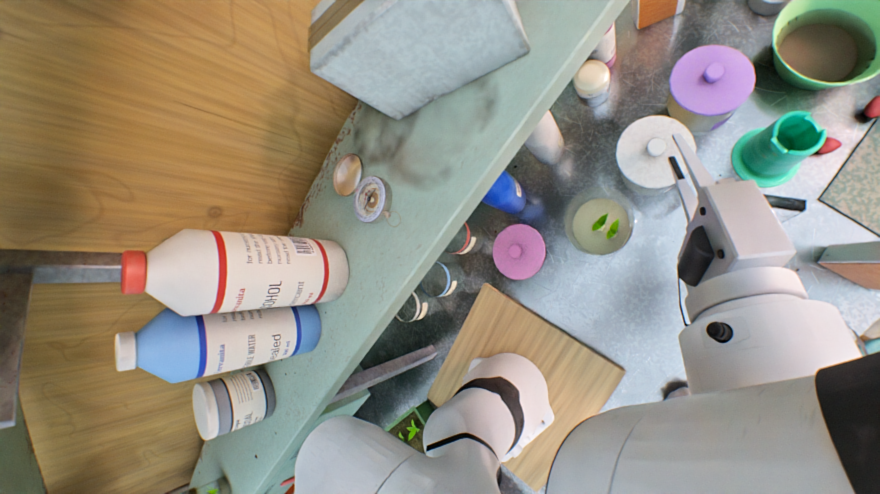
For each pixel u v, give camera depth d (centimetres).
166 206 30.1
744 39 36.4
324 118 37.3
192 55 23.2
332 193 35.3
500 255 56.7
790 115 27.4
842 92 29.8
